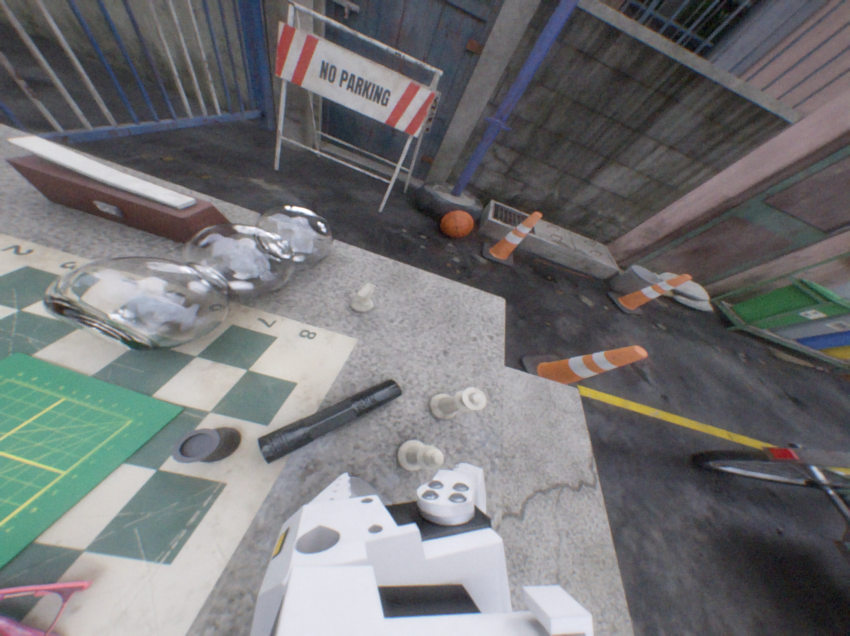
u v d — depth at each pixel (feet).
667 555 2.857
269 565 0.218
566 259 7.031
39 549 0.451
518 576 1.315
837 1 5.456
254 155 5.842
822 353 8.099
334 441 0.705
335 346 0.898
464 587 0.199
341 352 0.890
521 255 6.792
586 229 7.794
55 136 3.536
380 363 0.911
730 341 7.391
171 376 0.684
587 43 4.647
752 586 2.927
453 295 1.301
